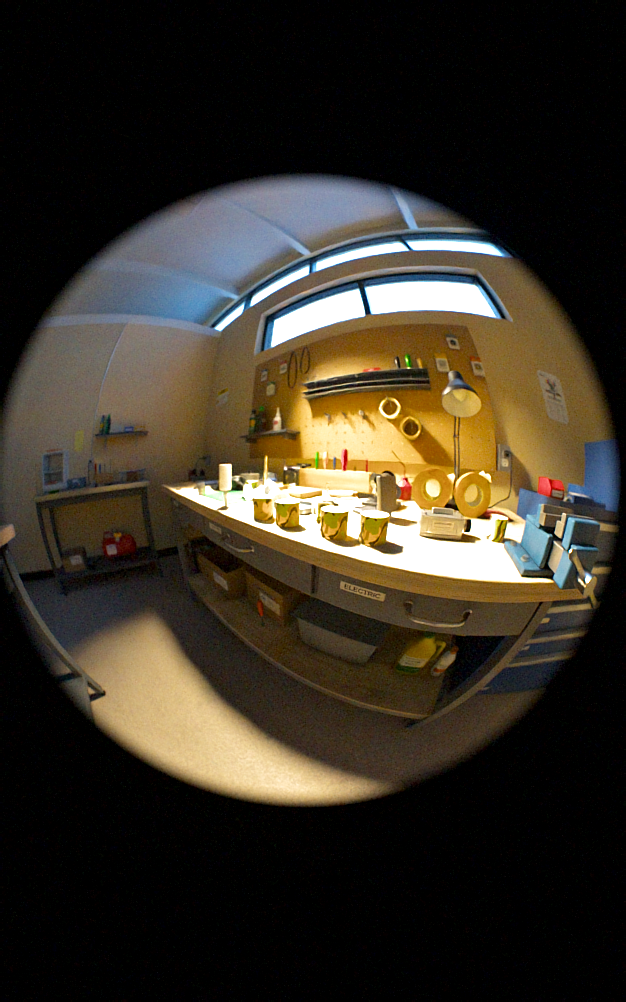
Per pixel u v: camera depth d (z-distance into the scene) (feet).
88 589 2.118
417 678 1.244
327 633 1.978
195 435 6.459
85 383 2.090
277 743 0.643
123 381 3.487
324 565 1.021
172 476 5.919
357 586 1.106
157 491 5.472
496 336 1.117
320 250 2.612
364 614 1.084
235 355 5.334
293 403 3.932
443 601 0.764
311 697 1.661
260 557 1.656
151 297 3.244
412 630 2.276
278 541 1.218
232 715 1.057
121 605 2.491
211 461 6.468
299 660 1.945
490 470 1.863
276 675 2.139
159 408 5.032
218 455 6.111
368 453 3.107
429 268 1.235
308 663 1.889
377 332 2.584
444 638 1.819
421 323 2.057
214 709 1.071
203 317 7.181
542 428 1.009
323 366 3.390
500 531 0.783
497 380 1.483
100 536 3.484
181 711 0.748
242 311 5.514
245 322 4.999
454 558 0.759
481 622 0.564
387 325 2.479
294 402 3.913
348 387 3.100
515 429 1.465
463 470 2.220
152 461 5.198
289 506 1.317
